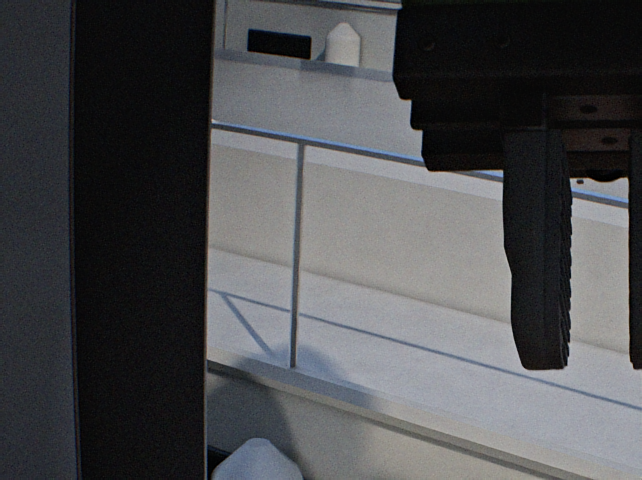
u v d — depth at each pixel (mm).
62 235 699
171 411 825
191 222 793
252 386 3263
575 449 2965
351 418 3132
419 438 3048
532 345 292
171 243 782
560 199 292
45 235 687
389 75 5734
